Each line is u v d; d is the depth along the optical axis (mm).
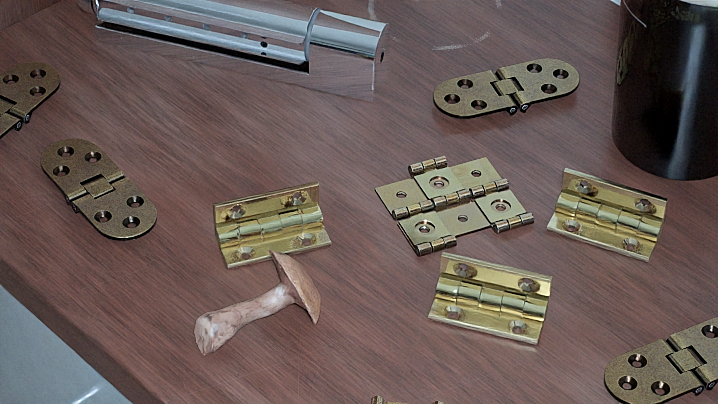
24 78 907
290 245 827
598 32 957
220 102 908
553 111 908
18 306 846
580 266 827
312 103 909
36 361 862
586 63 938
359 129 895
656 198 827
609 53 944
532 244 837
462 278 802
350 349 786
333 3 971
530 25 961
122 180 853
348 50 894
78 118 896
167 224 842
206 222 843
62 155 875
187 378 772
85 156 865
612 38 954
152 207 840
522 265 827
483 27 958
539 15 967
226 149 881
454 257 795
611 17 967
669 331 798
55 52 934
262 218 831
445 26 958
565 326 799
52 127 891
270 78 921
